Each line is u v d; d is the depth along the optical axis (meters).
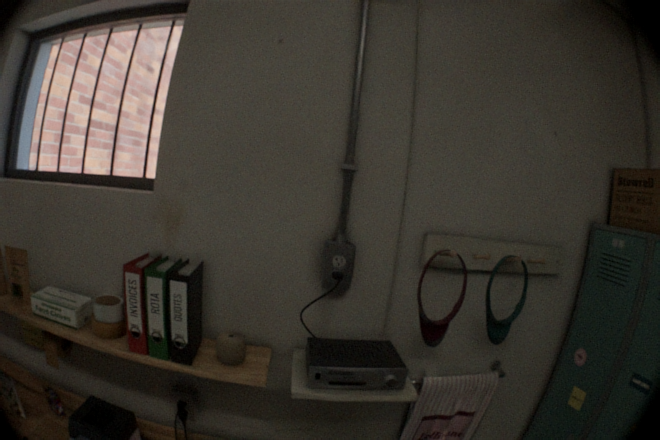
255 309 0.909
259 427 0.956
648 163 0.943
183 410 0.880
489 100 0.882
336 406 0.960
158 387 0.922
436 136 0.885
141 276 0.708
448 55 0.861
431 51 0.857
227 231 0.882
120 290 0.881
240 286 0.900
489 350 0.972
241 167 0.866
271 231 0.888
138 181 0.966
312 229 0.894
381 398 0.714
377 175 0.888
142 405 0.928
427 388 0.868
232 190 0.871
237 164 0.864
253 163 0.867
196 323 0.805
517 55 0.870
